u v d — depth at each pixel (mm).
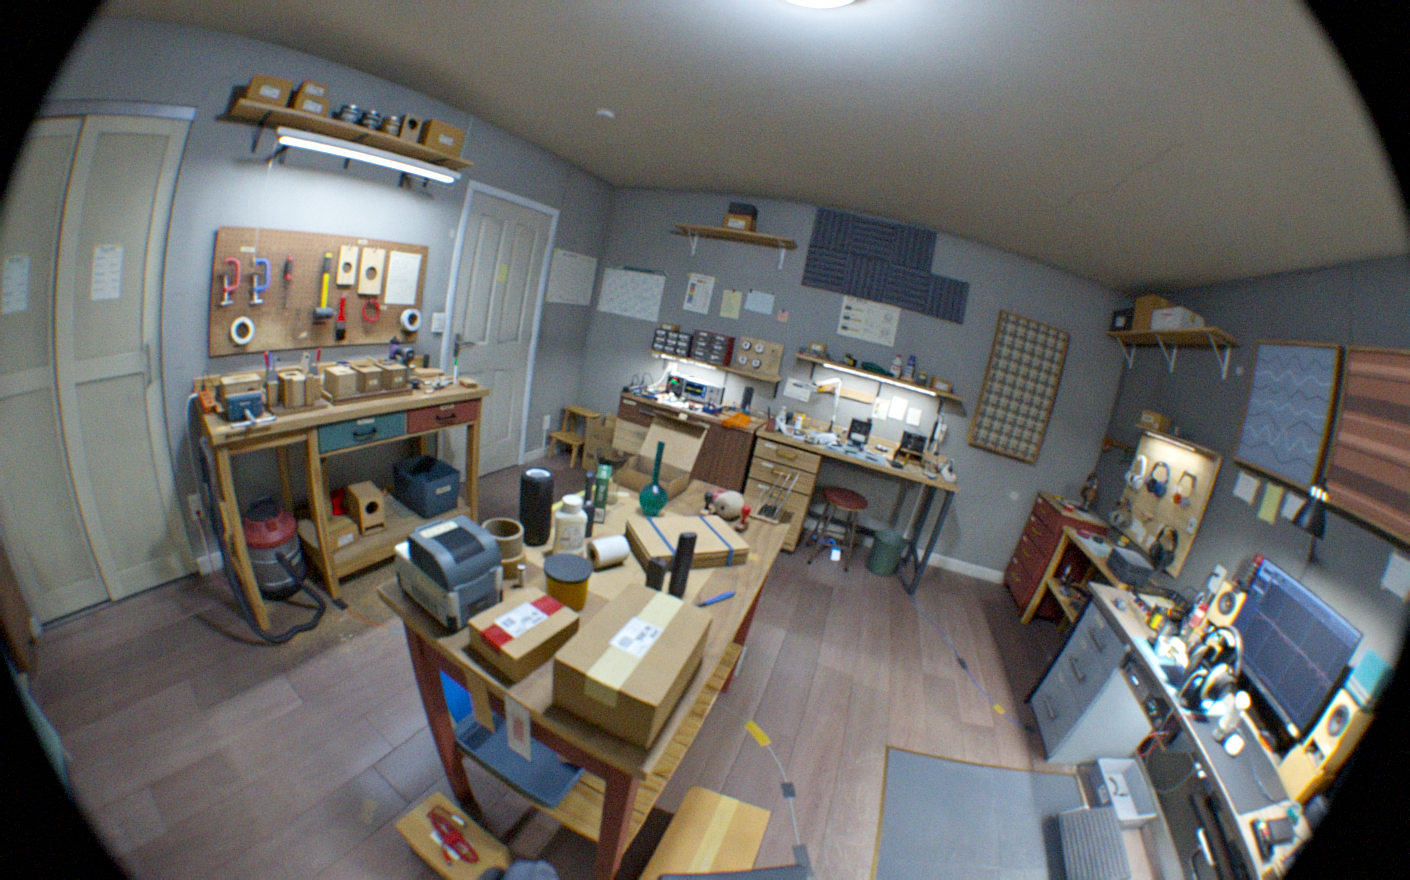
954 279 2701
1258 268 833
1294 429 636
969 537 2951
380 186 1684
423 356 2299
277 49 812
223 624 977
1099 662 1179
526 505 927
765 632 2078
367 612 1476
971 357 2781
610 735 524
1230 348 1138
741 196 3186
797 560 2877
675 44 1243
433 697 740
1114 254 1741
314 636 1213
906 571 2932
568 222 3179
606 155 2703
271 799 529
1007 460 2775
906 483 3086
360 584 1616
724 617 860
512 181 2517
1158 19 321
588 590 855
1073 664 1317
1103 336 2350
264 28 647
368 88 1351
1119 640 1111
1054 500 2459
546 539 971
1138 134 764
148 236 657
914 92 1202
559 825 907
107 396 616
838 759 1325
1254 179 486
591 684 518
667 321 3576
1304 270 539
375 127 1402
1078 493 2574
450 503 2170
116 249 521
